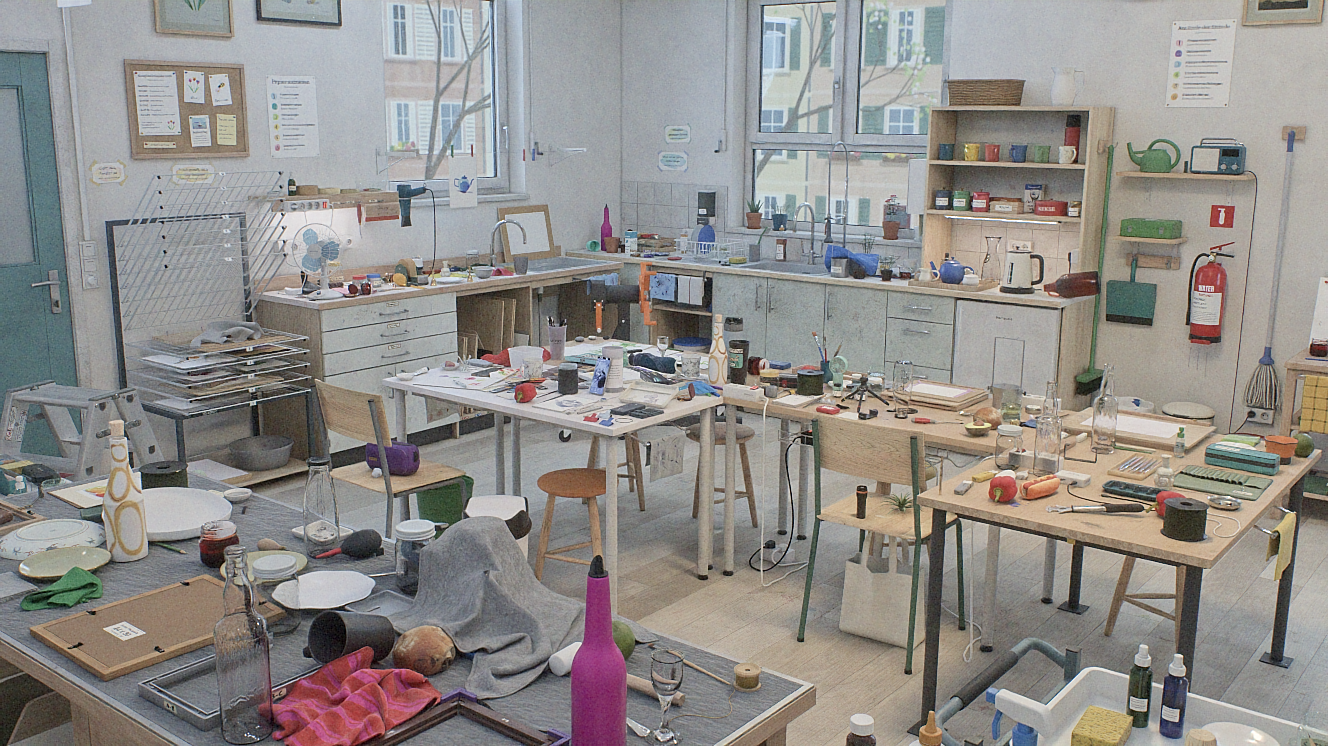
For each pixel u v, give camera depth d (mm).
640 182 8345
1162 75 6115
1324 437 5911
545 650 2011
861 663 4051
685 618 4404
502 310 7011
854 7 7255
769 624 4357
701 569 4760
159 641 2054
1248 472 3695
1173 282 6240
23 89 5280
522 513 4277
